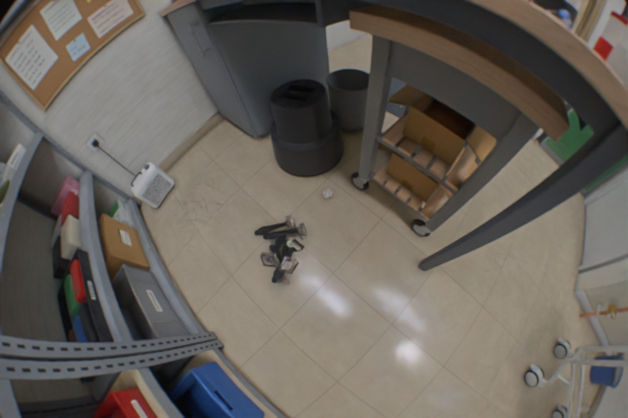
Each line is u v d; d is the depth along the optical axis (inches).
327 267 34.68
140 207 43.59
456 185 20.23
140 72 24.58
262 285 34.52
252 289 34.40
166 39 23.56
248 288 34.51
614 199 17.72
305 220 37.88
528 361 23.20
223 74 27.29
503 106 10.03
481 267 31.71
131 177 38.40
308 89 30.26
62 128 16.33
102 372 8.63
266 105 38.56
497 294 29.52
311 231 37.07
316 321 31.81
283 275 34.83
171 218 41.11
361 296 32.57
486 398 22.65
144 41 20.25
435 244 34.20
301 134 32.59
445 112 24.17
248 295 34.09
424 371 27.00
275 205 39.47
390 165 29.35
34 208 15.51
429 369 26.99
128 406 9.07
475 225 34.51
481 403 22.49
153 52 23.62
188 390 24.66
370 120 22.29
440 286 31.64
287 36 28.66
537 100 6.26
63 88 12.00
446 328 29.06
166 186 41.52
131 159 35.77
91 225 20.05
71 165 22.19
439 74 12.27
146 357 15.09
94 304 14.26
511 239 32.57
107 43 14.21
